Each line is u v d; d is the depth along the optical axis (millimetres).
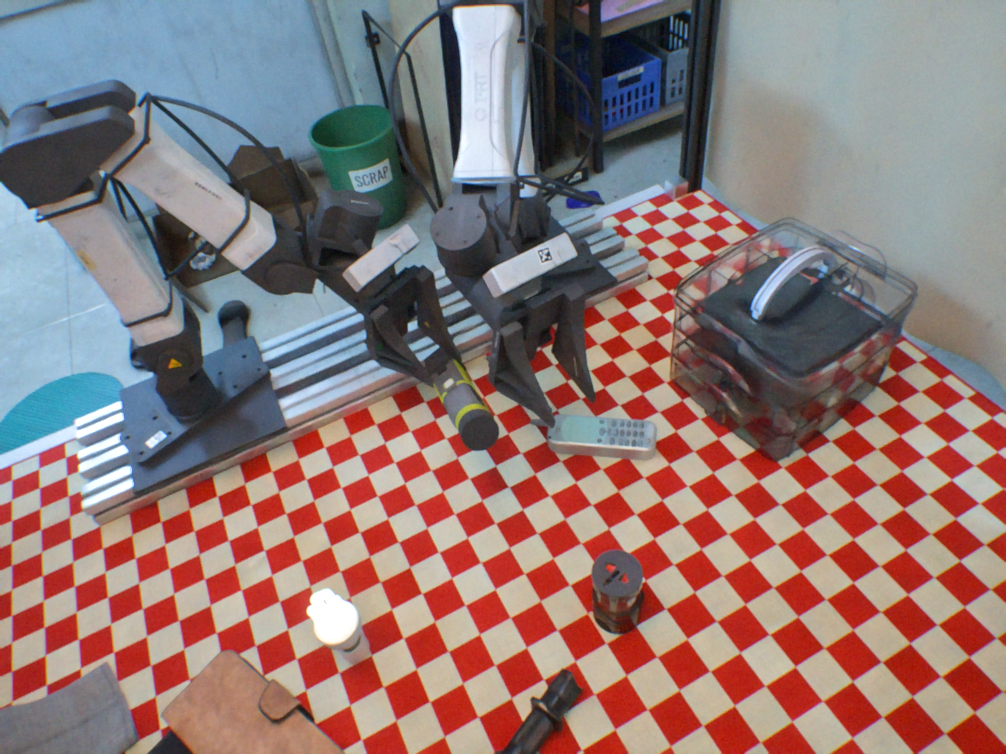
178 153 698
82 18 2231
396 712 688
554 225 1115
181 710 689
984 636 671
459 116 2457
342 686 711
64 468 952
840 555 743
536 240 985
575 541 791
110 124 625
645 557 768
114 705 721
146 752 689
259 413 916
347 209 790
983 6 689
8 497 929
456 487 858
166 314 787
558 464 864
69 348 2327
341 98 2744
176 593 804
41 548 868
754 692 662
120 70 2370
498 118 746
